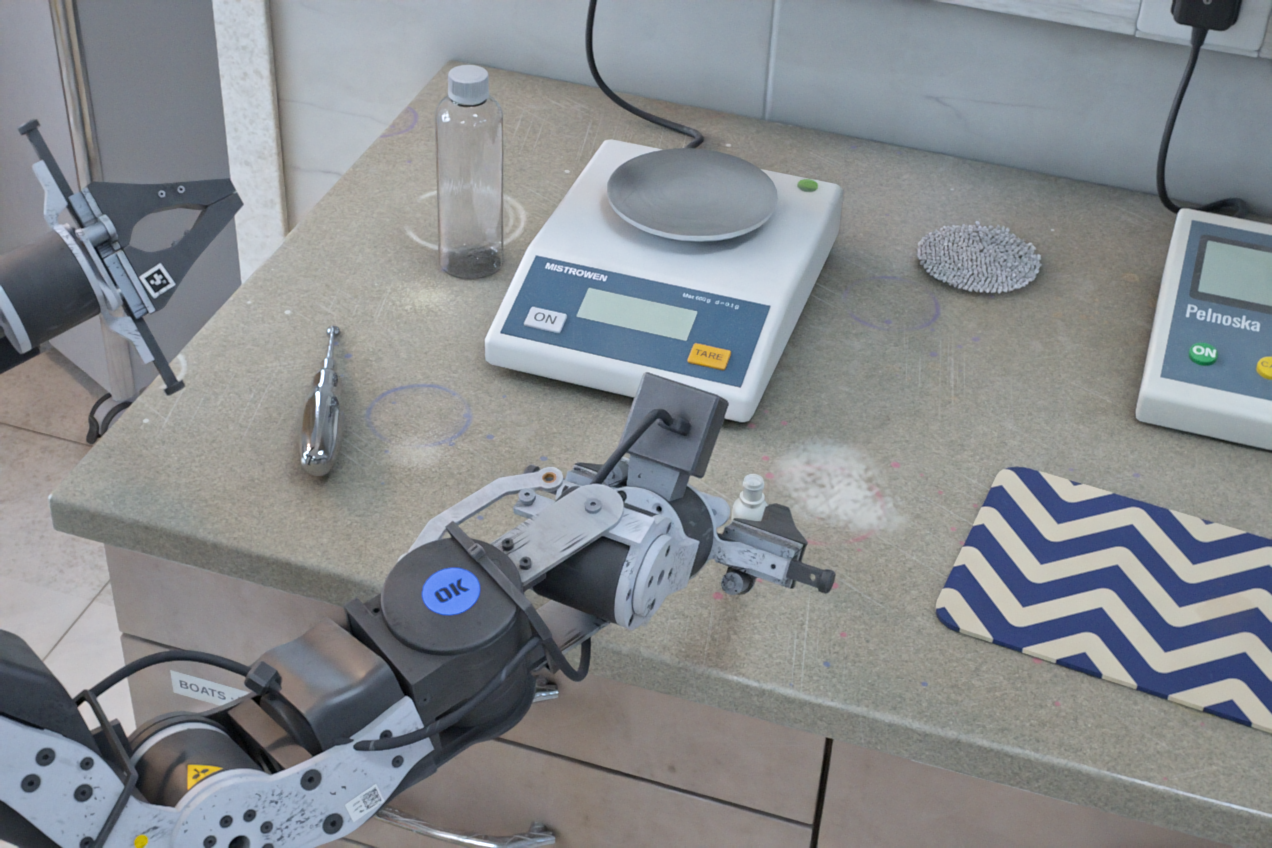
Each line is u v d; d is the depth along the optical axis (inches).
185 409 49.19
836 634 43.46
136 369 101.62
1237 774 40.51
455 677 32.88
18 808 29.10
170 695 52.28
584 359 49.62
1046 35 58.22
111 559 49.69
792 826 47.19
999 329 53.59
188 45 94.10
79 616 93.40
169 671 51.67
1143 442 49.67
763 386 49.66
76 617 93.34
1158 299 54.25
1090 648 43.20
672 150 55.02
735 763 46.53
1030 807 44.16
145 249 98.22
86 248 43.41
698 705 45.76
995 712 41.69
